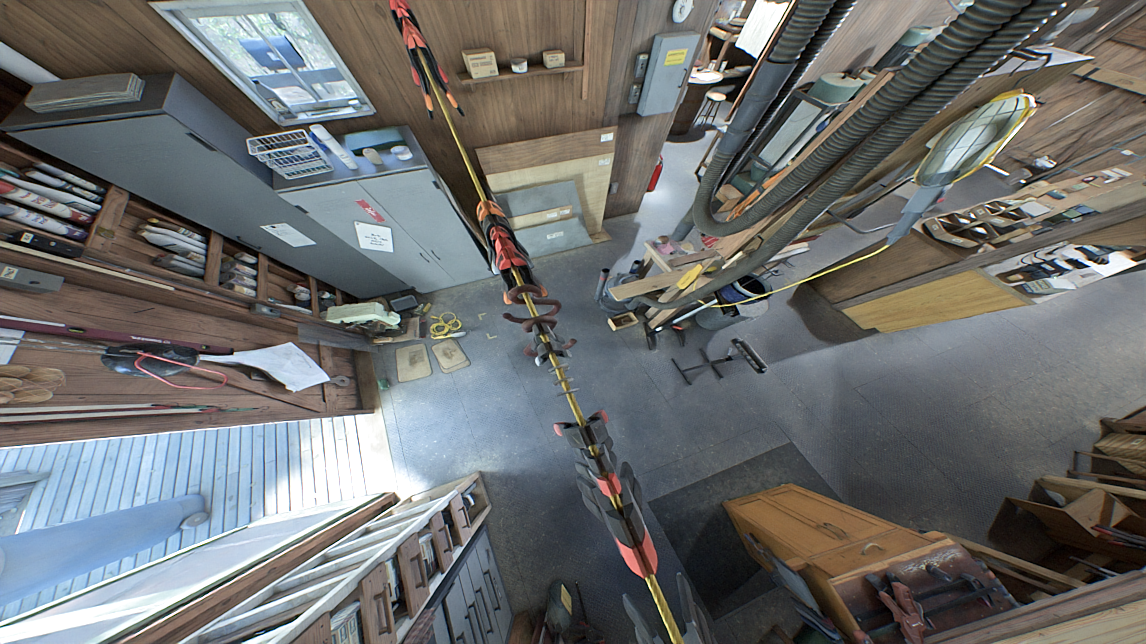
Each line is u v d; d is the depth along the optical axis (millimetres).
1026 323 2484
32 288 873
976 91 532
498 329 2378
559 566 1608
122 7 943
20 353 816
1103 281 2742
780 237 765
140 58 1055
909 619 873
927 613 889
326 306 2008
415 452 1894
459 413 2027
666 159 3693
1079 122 3079
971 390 2168
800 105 2216
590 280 2657
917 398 2130
